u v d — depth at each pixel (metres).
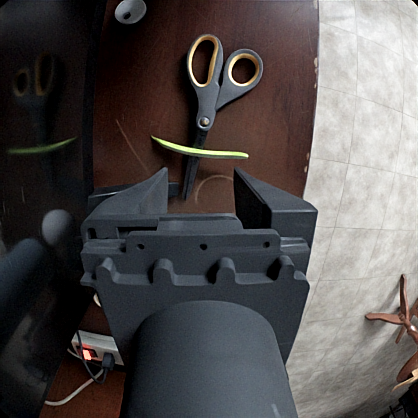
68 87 0.171
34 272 0.148
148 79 0.275
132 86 0.278
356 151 0.994
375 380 1.793
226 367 0.058
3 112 0.100
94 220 0.090
